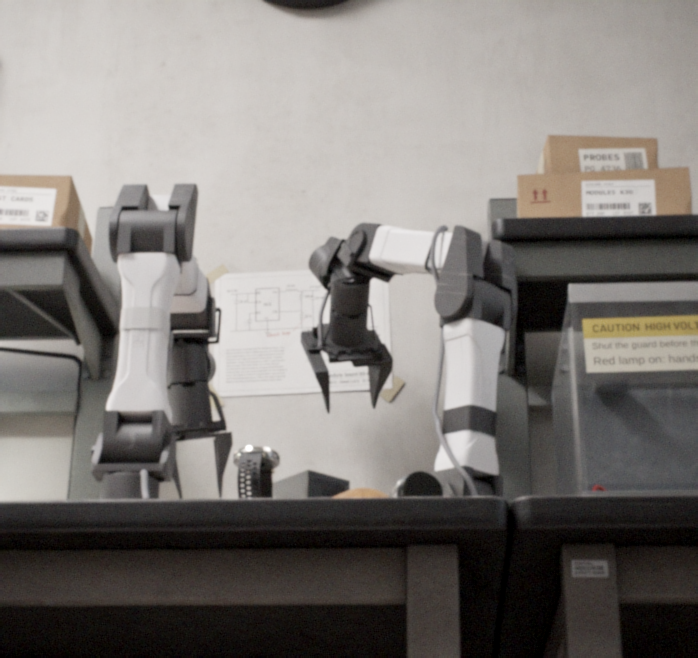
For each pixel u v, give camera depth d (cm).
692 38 248.0
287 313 230.7
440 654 136.8
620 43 248.5
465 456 175.3
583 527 136.2
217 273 234.6
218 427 189.4
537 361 224.7
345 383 225.0
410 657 136.8
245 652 189.7
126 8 258.3
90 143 246.7
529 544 141.5
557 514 136.5
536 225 193.6
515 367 218.1
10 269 197.2
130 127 247.6
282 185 240.9
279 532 138.6
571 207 202.6
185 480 220.1
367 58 250.5
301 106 247.2
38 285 196.1
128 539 141.4
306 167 242.0
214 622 173.9
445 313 183.2
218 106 248.3
